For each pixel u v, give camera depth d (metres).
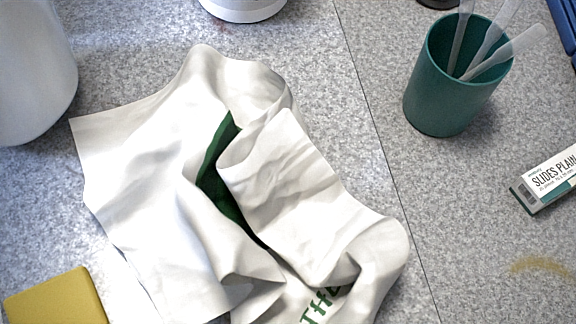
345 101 0.498
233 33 0.519
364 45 0.670
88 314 0.403
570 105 0.654
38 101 0.423
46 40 0.399
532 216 0.599
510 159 0.623
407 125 0.632
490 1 0.706
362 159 0.477
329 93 0.500
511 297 0.564
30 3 0.367
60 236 0.438
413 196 0.600
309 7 0.535
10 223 0.439
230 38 0.516
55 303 0.404
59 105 0.447
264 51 0.513
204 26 0.520
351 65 0.513
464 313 0.555
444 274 0.569
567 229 0.595
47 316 0.401
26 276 0.424
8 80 0.388
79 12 0.518
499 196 0.605
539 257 0.582
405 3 0.697
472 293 0.563
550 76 0.668
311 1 0.538
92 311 0.404
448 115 0.586
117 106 0.483
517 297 0.564
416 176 0.609
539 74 0.668
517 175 0.616
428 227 0.587
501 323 0.554
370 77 0.653
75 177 0.457
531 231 0.592
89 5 0.521
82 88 0.488
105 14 0.519
